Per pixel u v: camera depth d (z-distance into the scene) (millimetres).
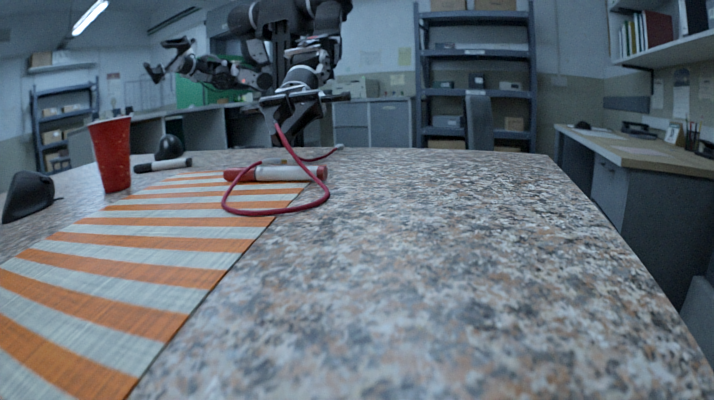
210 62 870
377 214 265
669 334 99
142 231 230
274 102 452
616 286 142
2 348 70
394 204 288
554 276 160
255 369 105
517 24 2850
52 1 2299
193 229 235
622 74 2186
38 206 300
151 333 113
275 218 260
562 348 108
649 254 825
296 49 518
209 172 462
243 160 559
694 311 652
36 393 59
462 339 121
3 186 2381
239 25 846
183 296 145
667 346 93
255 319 134
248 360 109
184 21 4263
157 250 196
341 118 3368
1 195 466
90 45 3482
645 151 918
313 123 3951
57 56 2796
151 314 126
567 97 2938
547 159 493
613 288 141
